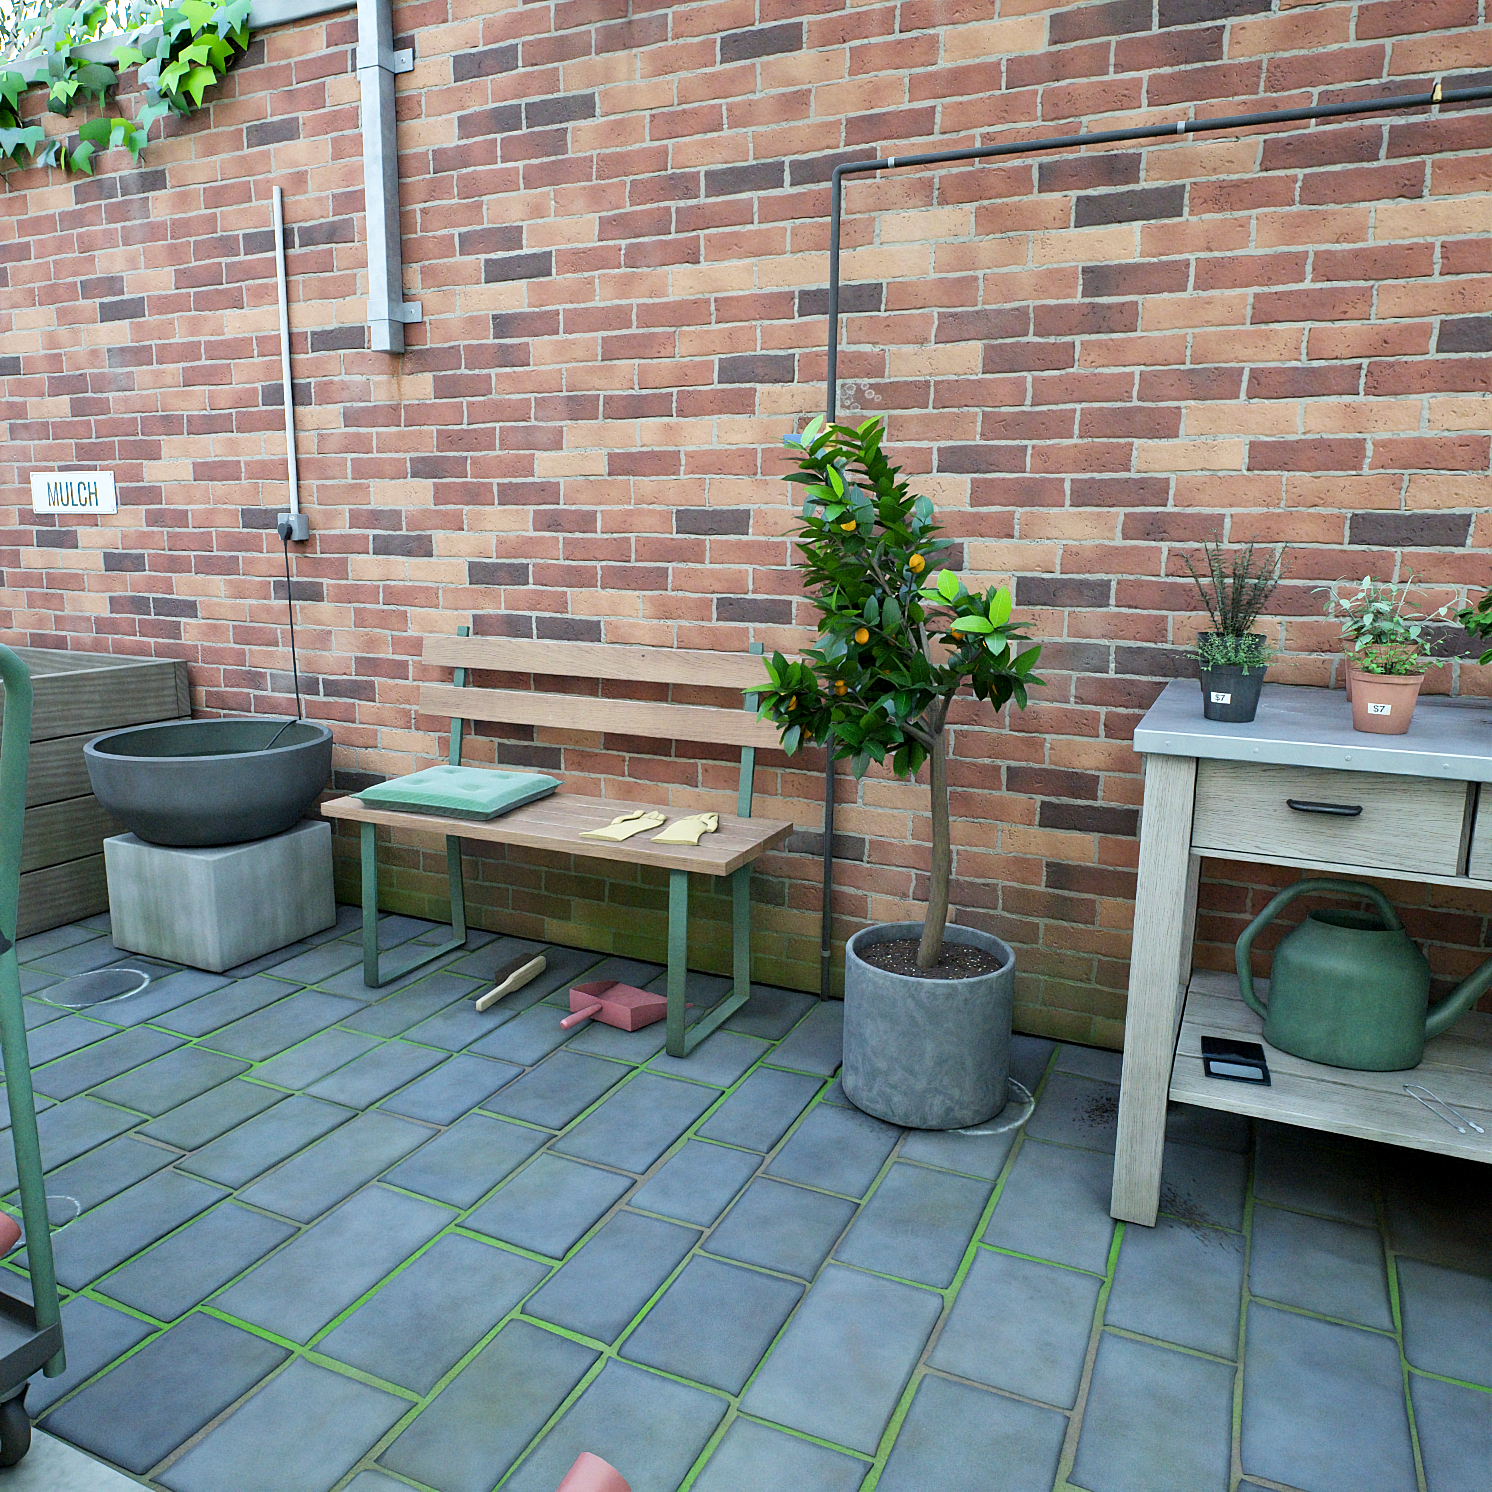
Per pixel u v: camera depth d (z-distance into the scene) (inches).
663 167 101.80
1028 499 93.25
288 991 108.04
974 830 99.79
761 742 102.77
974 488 94.94
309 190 118.67
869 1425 56.41
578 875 118.52
